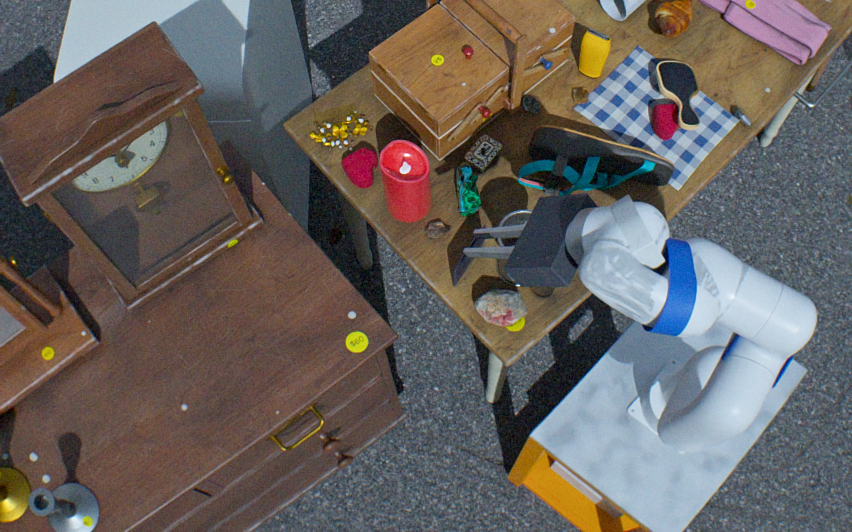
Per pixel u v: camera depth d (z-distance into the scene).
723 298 0.968
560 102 1.724
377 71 1.641
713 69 1.761
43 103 1.105
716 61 1.772
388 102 1.694
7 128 1.082
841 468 1.903
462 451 1.995
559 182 1.622
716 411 0.980
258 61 1.786
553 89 1.741
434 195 1.611
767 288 0.970
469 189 1.524
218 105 1.640
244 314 1.385
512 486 1.937
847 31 1.810
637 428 1.393
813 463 1.919
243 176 1.537
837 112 2.539
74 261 1.433
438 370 2.124
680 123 1.606
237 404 1.293
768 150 2.472
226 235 1.441
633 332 1.500
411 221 1.579
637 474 1.342
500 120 1.702
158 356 1.337
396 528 1.875
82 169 1.063
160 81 1.126
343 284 1.419
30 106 1.102
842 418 1.984
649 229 1.002
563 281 1.065
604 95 1.729
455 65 1.601
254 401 1.297
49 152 1.062
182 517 1.363
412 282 2.268
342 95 1.739
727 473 1.331
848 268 2.239
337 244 2.333
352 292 1.411
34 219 2.359
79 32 1.679
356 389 1.510
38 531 1.144
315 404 1.399
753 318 0.959
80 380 1.304
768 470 1.920
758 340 0.968
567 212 1.119
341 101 1.731
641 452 1.366
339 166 1.648
